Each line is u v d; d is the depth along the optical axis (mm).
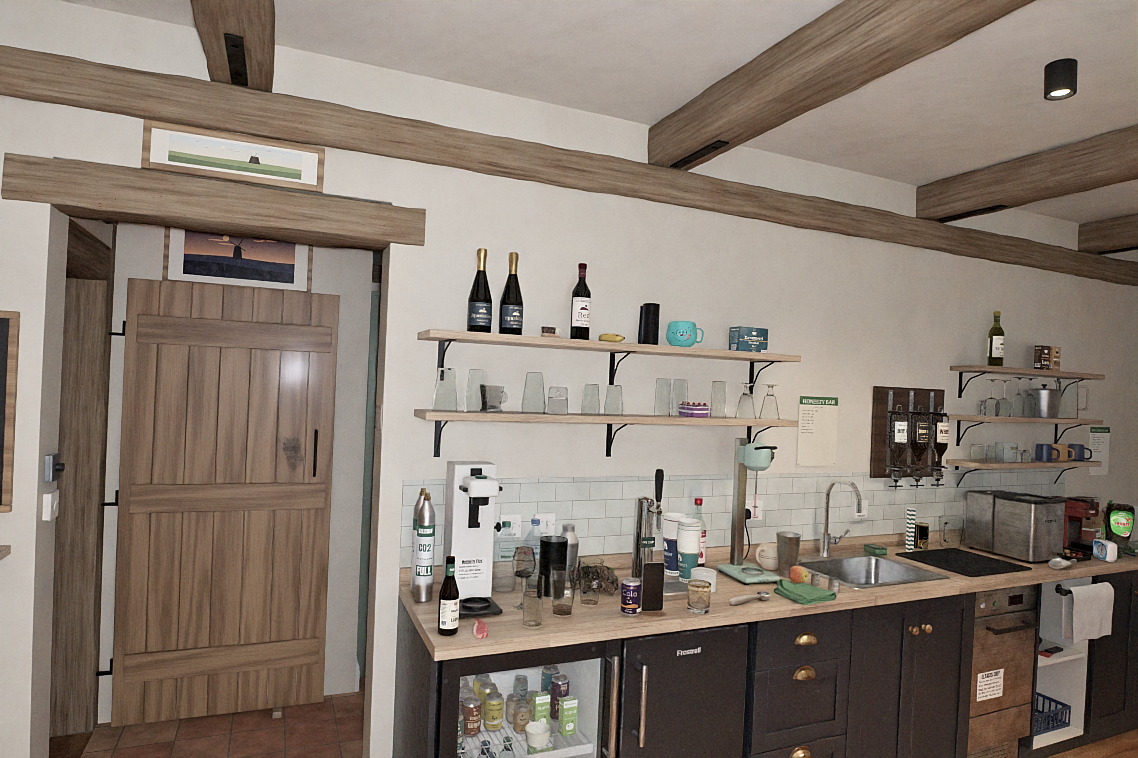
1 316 1962
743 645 2361
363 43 2237
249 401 3251
